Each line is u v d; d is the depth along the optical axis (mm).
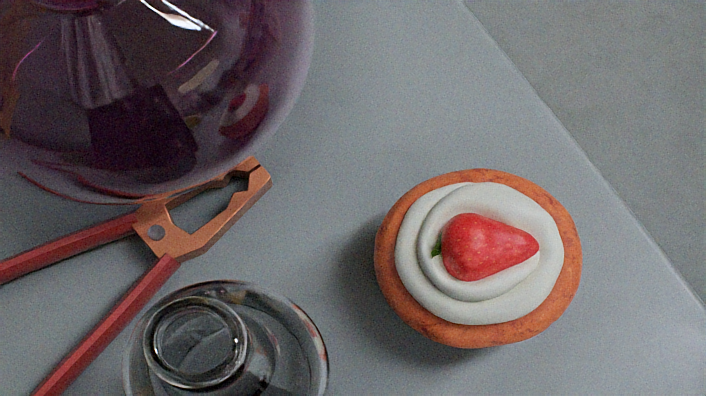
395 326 621
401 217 579
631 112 1385
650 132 1381
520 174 635
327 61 646
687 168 1373
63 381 601
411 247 567
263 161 637
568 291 575
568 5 1409
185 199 628
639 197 1368
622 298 623
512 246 556
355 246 629
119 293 625
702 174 1372
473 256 550
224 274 627
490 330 570
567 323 621
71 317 623
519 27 1404
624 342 619
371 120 640
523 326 571
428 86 644
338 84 644
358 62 646
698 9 1407
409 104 642
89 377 617
